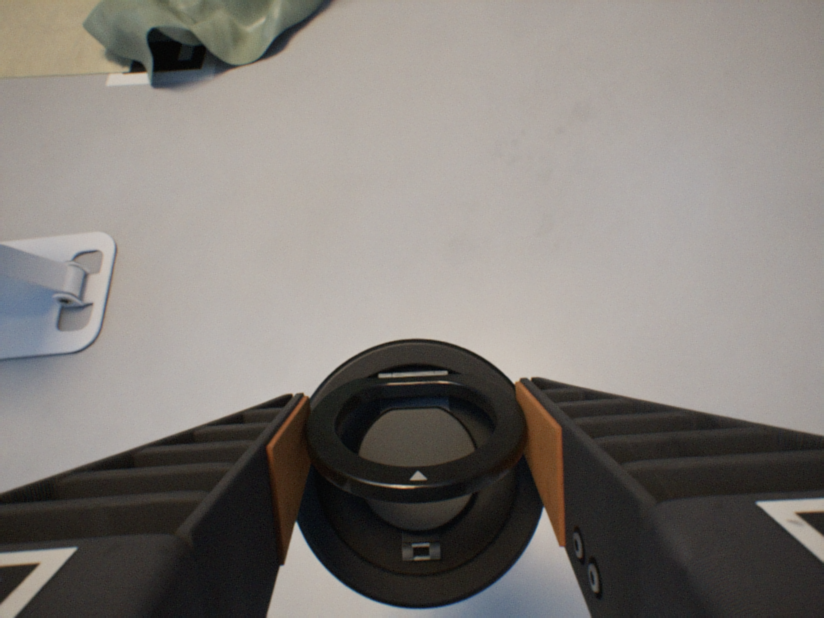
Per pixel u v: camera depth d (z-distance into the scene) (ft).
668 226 1.146
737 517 0.194
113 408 1.153
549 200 1.208
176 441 0.336
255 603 0.278
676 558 0.184
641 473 0.243
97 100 1.516
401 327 1.138
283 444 0.340
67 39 1.626
